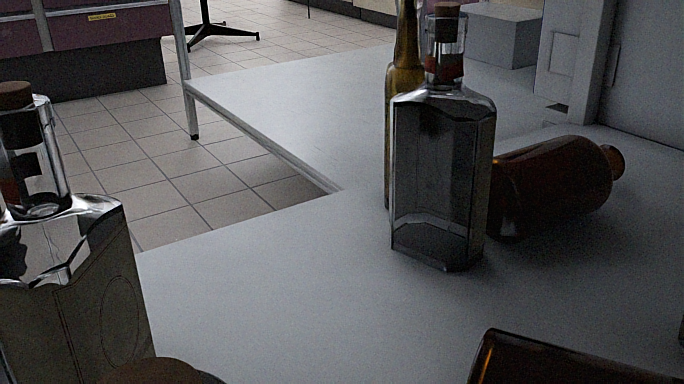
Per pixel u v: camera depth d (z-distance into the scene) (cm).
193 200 172.8
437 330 46.7
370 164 137.5
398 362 43.6
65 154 206.8
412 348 44.9
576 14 85.8
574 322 47.2
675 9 73.8
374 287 52.0
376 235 59.9
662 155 75.9
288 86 195.2
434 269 54.3
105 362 33.4
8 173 29.2
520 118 162.6
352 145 148.1
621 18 80.1
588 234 59.1
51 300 29.6
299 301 50.5
